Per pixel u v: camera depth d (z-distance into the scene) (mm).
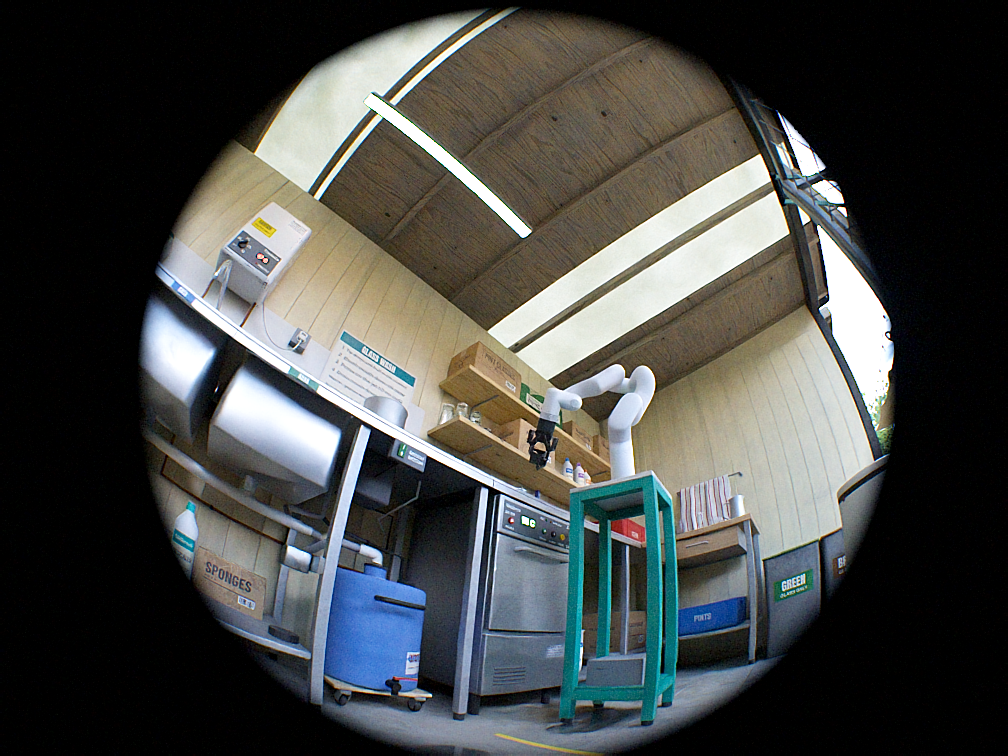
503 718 810
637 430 3159
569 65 1330
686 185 1857
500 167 1834
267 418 786
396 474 1322
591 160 1793
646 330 2770
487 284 2454
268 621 739
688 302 2554
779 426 2191
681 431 2830
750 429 2372
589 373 3047
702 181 1818
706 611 1536
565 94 1479
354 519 1386
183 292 594
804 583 1148
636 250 2272
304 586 1074
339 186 1818
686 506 2382
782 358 2395
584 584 2403
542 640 1132
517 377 2249
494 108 1549
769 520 1921
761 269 2225
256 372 796
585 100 1501
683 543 1819
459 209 2030
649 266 2257
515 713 884
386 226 2076
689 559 1858
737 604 1427
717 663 1429
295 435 838
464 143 1708
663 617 2081
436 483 1350
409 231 2119
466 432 1824
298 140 1526
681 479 2614
